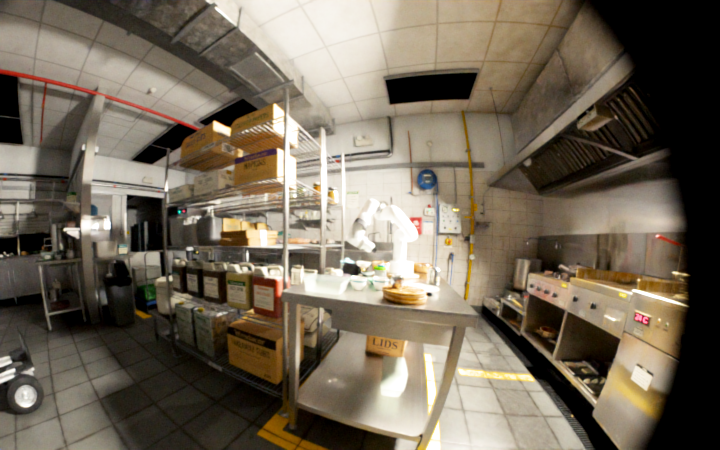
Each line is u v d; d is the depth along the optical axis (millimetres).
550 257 1695
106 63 1417
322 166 1320
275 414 1124
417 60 1628
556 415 596
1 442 374
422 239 3034
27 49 695
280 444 901
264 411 1146
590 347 672
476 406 945
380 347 1375
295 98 2267
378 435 914
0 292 1909
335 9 1178
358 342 1609
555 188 1512
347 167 3483
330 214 3796
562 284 887
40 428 596
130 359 1538
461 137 2464
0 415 503
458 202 2664
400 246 1222
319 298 816
